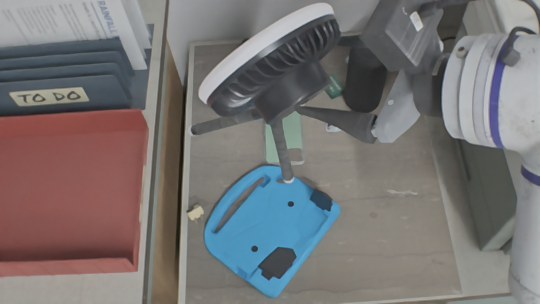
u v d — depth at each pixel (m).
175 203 1.194
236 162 1.054
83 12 0.837
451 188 1.012
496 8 0.809
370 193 1.011
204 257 0.956
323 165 1.045
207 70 1.175
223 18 1.166
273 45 0.486
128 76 0.927
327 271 0.936
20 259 0.794
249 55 0.486
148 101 0.943
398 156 1.050
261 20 1.178
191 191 1.025
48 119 0.865
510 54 0.390
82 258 0.793
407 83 0.489
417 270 0.931
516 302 1.034
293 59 0.509
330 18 0.527
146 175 0.866
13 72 0.857
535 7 0.408
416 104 0.481
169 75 1.213
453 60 0.436
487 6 0.840
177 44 1.232
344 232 0.973
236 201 1.011
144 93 0.946
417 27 0.428
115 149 0.890
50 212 0.833
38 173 0.871
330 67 1.169
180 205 1.251
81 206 0.837
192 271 0.943
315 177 1.032
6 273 0.767
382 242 0.960
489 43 0.424
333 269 0.938
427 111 0.481
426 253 0.947
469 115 0.426
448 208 0.991
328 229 0.977
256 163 1.052
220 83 0.508
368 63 0.953
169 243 1.104
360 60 0.957
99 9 0.834
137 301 0.760
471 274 0.925
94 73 0.874
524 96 0.391
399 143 1.065
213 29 1.195
